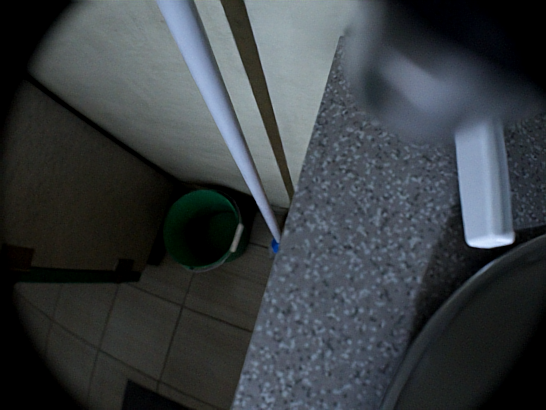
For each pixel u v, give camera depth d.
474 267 0.141
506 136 0.116
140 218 0.905
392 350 0.136
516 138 0.108
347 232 0.156
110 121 0.591
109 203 0.750
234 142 0.281
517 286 0.131
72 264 0.659
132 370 0.988
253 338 0.146
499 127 0.123
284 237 0.160
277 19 0.215
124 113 0.520
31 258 0.530
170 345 1.002
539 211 0.089
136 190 0.853
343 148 0.171
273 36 0.235
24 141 0.464
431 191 0.156
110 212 0.762
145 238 0.958
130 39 0.285
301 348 0.142
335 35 0.215
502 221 0.114
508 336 0.125
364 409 0.129
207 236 1.100
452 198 0.154
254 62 0.278
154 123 0.531
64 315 1.087
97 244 0.736
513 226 0.105
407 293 0.143
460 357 0.126
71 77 0.414
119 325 1.046
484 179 0.123
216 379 0.946
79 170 0.623
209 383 0.944
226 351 0.971
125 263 0.873
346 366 0.136
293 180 0.639
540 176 0.090
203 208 1.028
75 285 1.121
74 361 1.022
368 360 0.136
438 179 0.158
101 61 0.345
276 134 0.429
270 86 0.311
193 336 1.000
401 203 0.157
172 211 0.898
